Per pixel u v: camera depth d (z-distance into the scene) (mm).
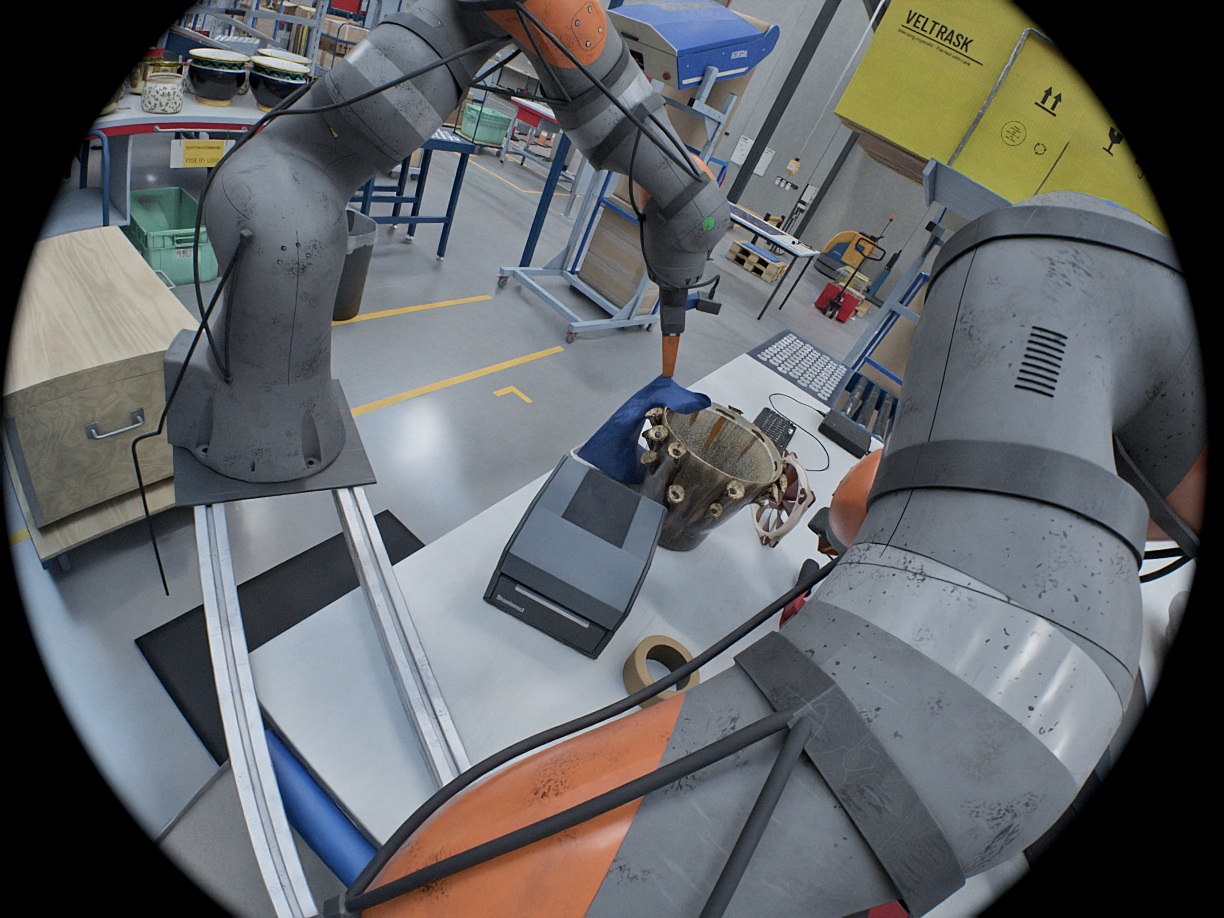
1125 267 195
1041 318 202
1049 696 146
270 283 572
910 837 140
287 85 2267
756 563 1127
